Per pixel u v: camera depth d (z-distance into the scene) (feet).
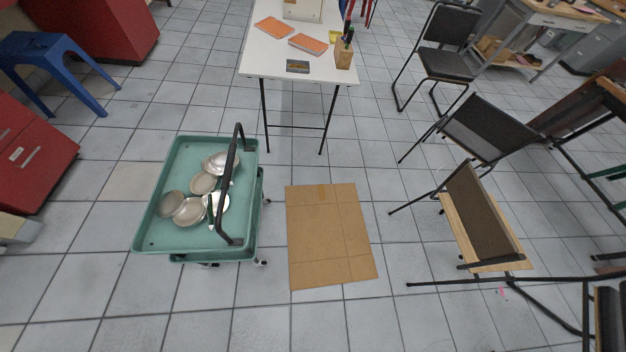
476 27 9.684
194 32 7.614
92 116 5.006
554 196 5.800
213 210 2.234
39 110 4.881
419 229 4.651
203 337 3.154
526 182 5.937
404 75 8.129
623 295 2.634
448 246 4.532
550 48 12.183
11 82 4.679
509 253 1.986
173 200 2.174
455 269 4.281
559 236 5.099
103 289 3.287
